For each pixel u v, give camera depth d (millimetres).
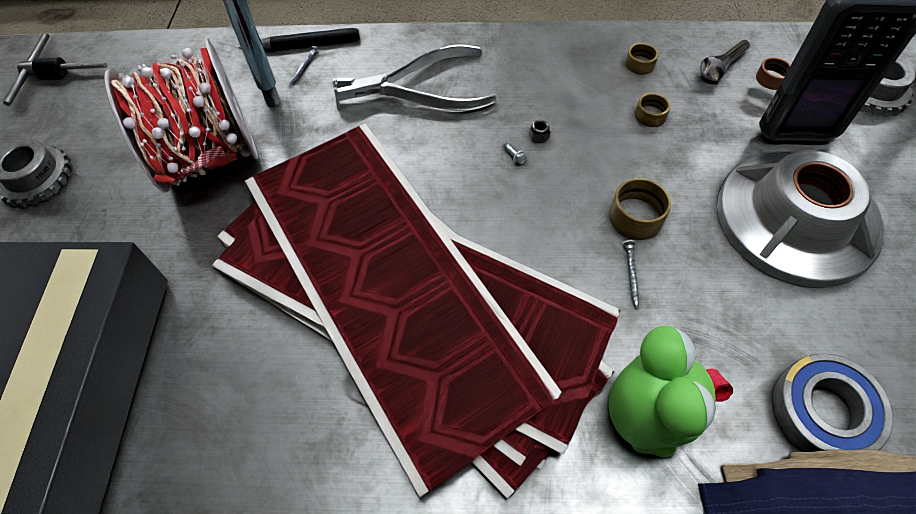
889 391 352
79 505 311
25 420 306
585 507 326
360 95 482
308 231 409
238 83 511
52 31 1993
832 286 389
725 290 391
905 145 450
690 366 297
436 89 498
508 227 423
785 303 385
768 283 393
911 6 346
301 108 492
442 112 484
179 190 452
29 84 523
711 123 467
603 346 360
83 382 317
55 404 311
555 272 403
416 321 371
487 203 435
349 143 449
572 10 1935
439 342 362
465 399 344
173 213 441
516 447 335
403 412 341
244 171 459
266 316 394
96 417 326
